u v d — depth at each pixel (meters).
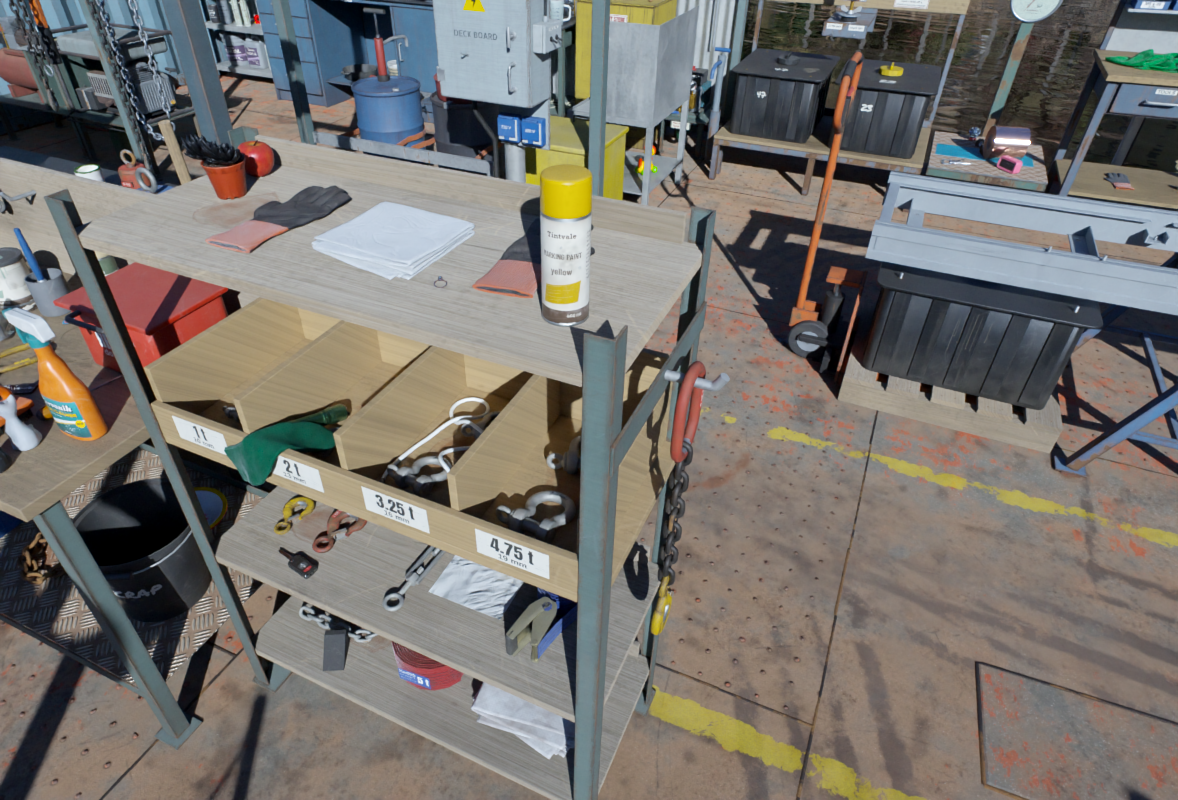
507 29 2.584
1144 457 2.738
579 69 5.339
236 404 1.284
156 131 5.744
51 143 5.475
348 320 1.012
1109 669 2.024
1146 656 2.059
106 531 1.884
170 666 1.775
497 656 1.449
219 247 1.151
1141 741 1.858
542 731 1.647
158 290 1.594
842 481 2.616
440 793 1.736
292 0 5.863
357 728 1.862
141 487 1.911
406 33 5.612
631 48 3.922
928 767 1.799
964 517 2.479
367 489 1.224
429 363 1.402
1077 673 2.012
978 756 1.823
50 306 1.801
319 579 1.596
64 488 1.355
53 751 1.809
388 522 1.254
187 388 1.439
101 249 1.173
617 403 0.904
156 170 4.960
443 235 1.143
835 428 2.857
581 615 1.152
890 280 2.740
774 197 4.764
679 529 1.252
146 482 1.917
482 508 1.256
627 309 1.007
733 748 1.832
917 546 2.373
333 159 1.384
